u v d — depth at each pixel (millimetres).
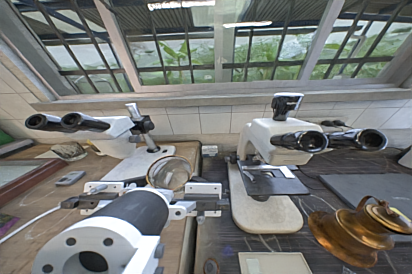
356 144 133
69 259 65
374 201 373
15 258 236
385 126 592
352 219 261
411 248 287
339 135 154
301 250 291
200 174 680
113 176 394
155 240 69
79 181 414
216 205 125
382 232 219
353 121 574
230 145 694
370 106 522
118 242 64
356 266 264
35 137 656
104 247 63
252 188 280
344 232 263
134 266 54
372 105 519
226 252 293
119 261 63
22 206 337
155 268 67
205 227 343
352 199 382
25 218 306
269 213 333
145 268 55
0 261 233
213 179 503
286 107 214
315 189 437
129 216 77
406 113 543
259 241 310
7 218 286
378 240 232
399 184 425
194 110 541
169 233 265
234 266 271
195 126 600
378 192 400
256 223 312
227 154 661
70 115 199
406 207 354
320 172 516
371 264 263
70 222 294
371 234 236
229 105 524
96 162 508
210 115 557
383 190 406
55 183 390
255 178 291
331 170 524
